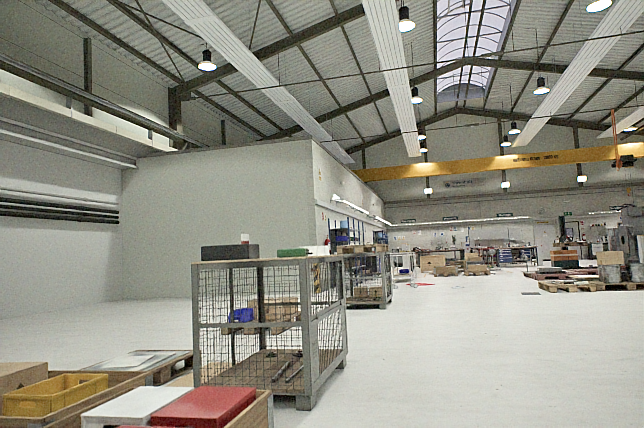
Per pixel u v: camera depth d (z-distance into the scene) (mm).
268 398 2220
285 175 12119
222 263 3150
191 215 12721
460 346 4640
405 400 3061
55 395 2319
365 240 19881
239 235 12317
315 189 12025
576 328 5335
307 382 2935
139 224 13111
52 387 2657
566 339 4757
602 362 3807
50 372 2962
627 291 8898
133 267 13053
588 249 25255
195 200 12725
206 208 12623
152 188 13095
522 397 3021
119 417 1910
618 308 6751
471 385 3326
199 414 1878
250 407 2026
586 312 6499
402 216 27973
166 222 12899
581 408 2783
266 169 12267
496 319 6227
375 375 3707
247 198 12341
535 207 26151
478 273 15630
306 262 3007
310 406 2939
